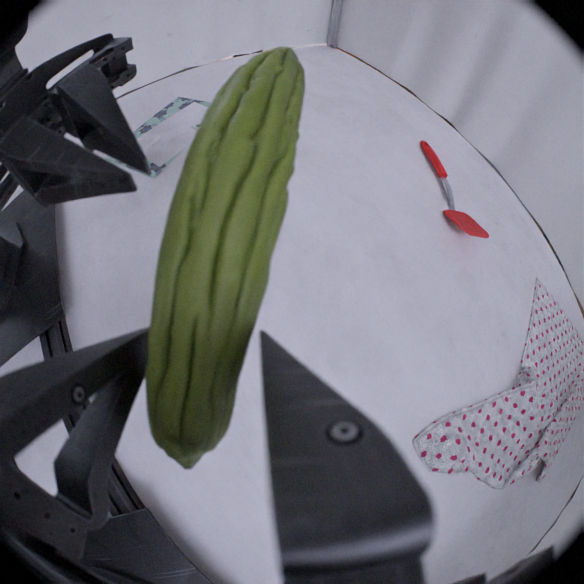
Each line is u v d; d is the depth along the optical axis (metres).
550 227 0.449
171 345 0.073
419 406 0.329
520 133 0.402
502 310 0.387
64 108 0.081
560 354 0.358
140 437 0.293
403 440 0.312
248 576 0.224
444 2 0.285
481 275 0.408
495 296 0.396
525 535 0.209
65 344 0.309
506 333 0.373
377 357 0.351
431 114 0.582
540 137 0.349
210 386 0.075
